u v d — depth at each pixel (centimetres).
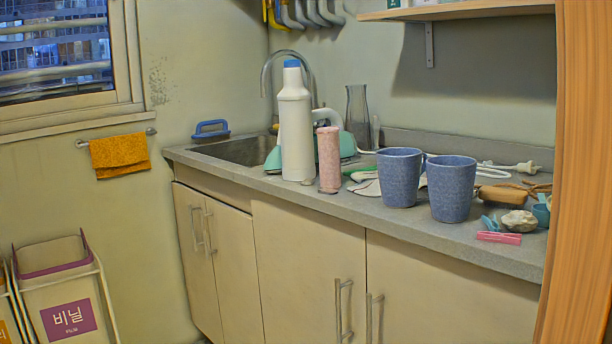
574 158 30.9
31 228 146.3
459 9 94.2
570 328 32.9
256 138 185.8
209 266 160.7
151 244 175.2
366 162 128.1
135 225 170.2
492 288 68.8
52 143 147.3
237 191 136.2
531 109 107.3
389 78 143.9
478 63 117.1
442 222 79.1
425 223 79.4
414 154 90.4
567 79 30.2
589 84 28.9
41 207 147.8
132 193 167.8
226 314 157.4
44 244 146.9
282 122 111.1
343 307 101.6
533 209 73.0
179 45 170.1
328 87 168.3
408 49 135.4
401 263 84.5
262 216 123.1
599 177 29.5
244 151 183.2
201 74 177.5
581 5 28.0
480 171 110.8
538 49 102.3
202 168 143.8
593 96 28.8
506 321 67.3
